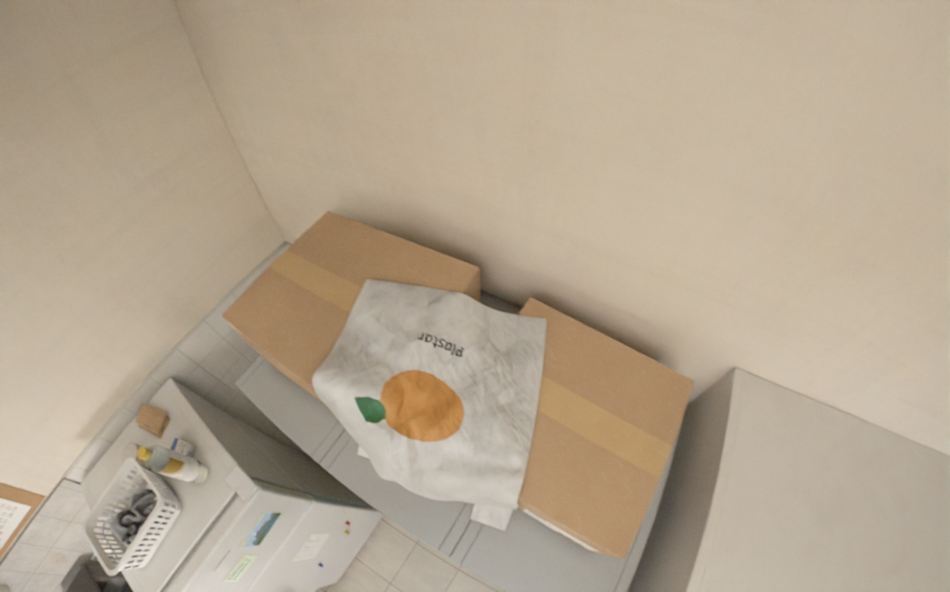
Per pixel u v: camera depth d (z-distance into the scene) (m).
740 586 0.304
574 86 0.378
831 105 0.235
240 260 1.169
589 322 0.672
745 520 0.365
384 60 0.485
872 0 0.157
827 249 0.322
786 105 0.263
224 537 0.667
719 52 0.270
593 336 0.527
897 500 0.314
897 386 0.348
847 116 0.230
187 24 0.667
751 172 0.329
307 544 1.083
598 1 0.298
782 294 0.398
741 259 0.405
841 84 0.218
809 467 0.395
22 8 0.315
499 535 0.463
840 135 0.245
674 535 0.435
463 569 1.633
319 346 0.478
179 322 0.995
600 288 0.591
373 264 0.584
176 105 0.764
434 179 0.620
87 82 0.521
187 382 1.076
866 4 0.162
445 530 0.469
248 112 0.803
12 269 0.468
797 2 0.199
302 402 0.611
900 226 0.248
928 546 0.243
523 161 0.494
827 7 0.186
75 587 0.547
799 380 0.469
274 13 0.513
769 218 0.348
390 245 0.614
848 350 0.377
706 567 0.332
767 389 0.498
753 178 0.331
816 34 0.206
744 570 0.318
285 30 0.532
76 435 0.676
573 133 0.422
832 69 0.215
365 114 0.590
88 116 0.555
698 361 0.580
